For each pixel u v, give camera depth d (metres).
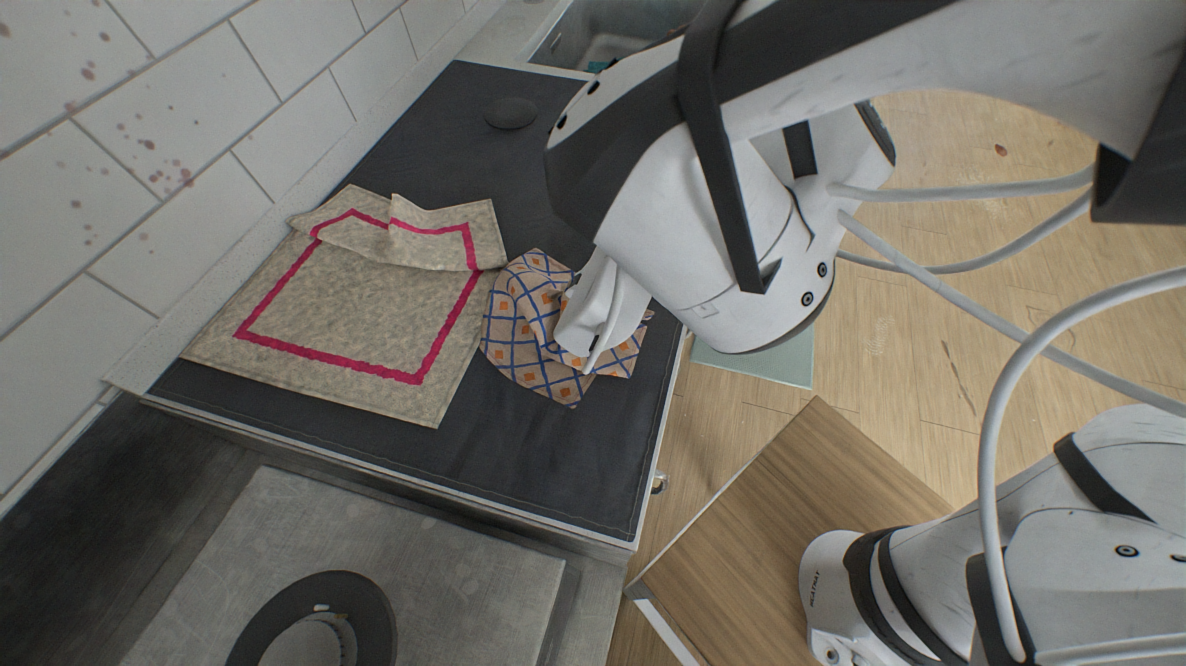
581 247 0.623
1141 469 0.252
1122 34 0.083
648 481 0.453
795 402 1.441
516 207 0.664
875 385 1.477
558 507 0.438
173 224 0.490
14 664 0.444
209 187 0.517
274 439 0.478
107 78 0.411
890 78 0.114
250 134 0.548
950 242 1.833
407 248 0.581
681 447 1.356
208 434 0.583
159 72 0.447
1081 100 0.094
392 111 0.764
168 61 0.452
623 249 0.223
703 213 0.203
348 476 0.559
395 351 0.525
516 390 0.504
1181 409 0.185
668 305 0.252
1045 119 2.314
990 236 1.854
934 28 0.101
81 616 0.491
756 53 0.127
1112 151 0.141
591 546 0.448
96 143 0.414
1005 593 0.205
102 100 0.411
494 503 0.440
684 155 0.174
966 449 1.364
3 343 0.387
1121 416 0.290
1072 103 0.096
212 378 0.507
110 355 0.463
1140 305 1.670
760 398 1.447
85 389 0.450
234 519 0.462
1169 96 0.081
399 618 0.417
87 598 0.492
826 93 0.125
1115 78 0.088
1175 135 0.084
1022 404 1.447
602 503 0.440
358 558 0.444
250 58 0.527
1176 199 0.092
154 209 0.470
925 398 1.454
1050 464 0.301
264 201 0.586
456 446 0.468
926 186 2.019
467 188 0.685
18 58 0.357
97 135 0.413
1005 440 1.381
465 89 0.832
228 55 0.503
